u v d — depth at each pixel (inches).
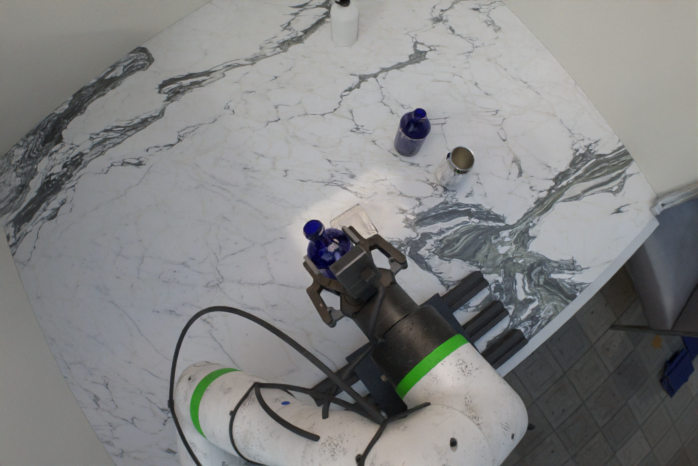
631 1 26.35
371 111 38.34
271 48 39.73
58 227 35.98
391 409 31.41
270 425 16.05
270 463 15.83
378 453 11.52
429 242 35.94
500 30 40.55
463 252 35.78
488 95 38.86
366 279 16.10
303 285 35.16
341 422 13.84
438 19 40.65
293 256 35.64
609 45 31.96
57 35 30.78
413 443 11.48
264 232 36.03
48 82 34.74
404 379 15.97
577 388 61.93
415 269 35.48
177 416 22.19
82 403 32.61
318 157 37.40
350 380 32.10
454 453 11.33
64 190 36.74
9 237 35.71
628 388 61.63
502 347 32.61
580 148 37.90
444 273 35.42
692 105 26.70
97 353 33.65
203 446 21.27
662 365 62.29
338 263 16.81
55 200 36.53
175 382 33.34
